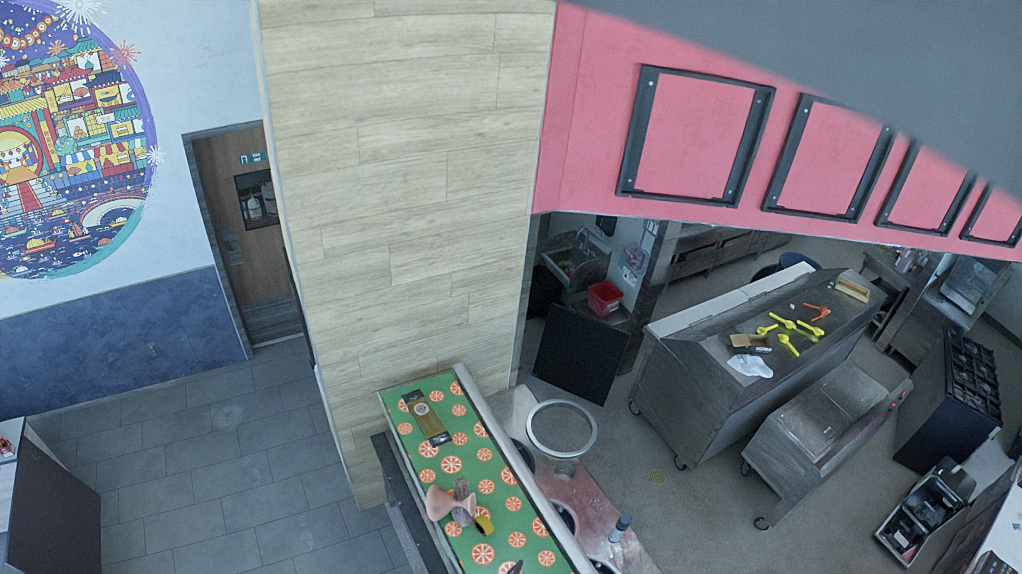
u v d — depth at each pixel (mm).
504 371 2951
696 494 3421
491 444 2233
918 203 2252
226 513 2990
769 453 3231
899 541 2885
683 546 3083
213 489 3117
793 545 3050
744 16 375
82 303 3065
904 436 3586
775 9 347
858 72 302
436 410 2363
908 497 3115
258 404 3774
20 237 2580
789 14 337
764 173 2201
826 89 330
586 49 1893
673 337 3406
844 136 2057
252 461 3353
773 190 2217
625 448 3744
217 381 3901
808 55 335
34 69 2134
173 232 3190
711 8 403
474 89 1814
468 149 1958
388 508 3205
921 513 3066
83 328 3165
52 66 2189
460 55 1706
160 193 2992
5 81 2064
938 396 3275
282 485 3237
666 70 1900
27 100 2200
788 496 2827
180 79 2663
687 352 3214
